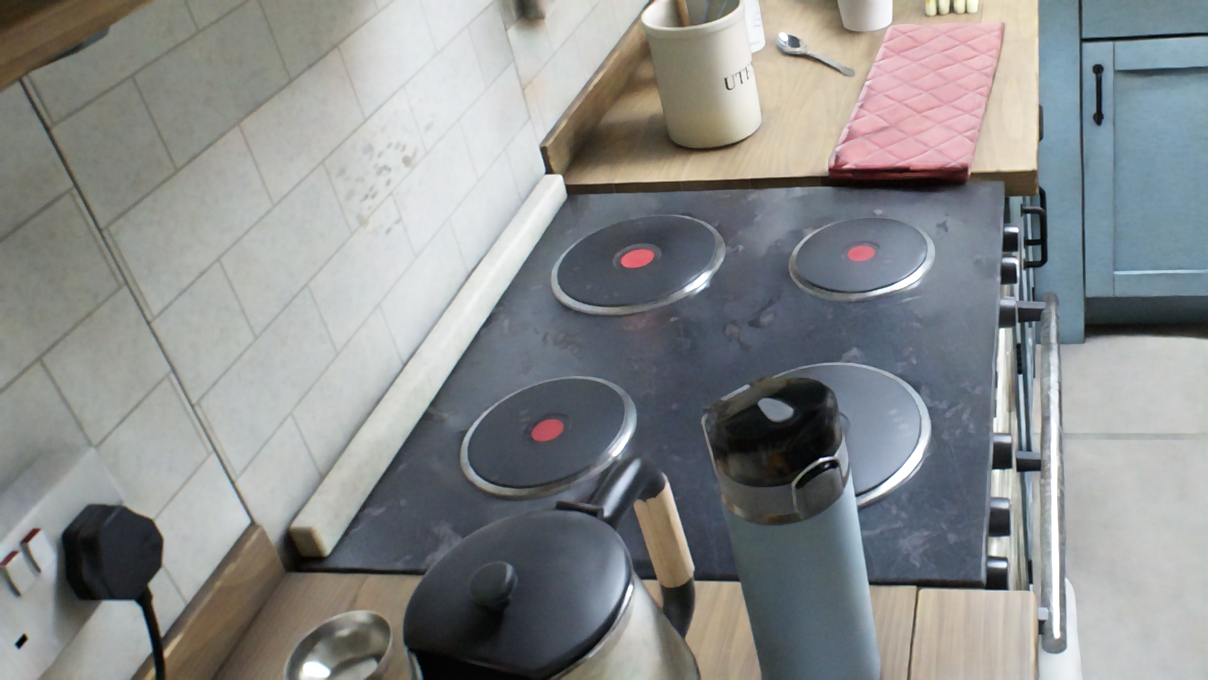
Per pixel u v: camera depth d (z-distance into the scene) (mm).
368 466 1031
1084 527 2120
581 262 1318
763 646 737
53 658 702
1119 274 2466
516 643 584
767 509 662
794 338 1168
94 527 711
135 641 807
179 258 857
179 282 857
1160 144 2306
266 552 927
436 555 964
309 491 997
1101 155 2324
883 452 1001
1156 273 2454
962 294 1202
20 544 682
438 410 1128
